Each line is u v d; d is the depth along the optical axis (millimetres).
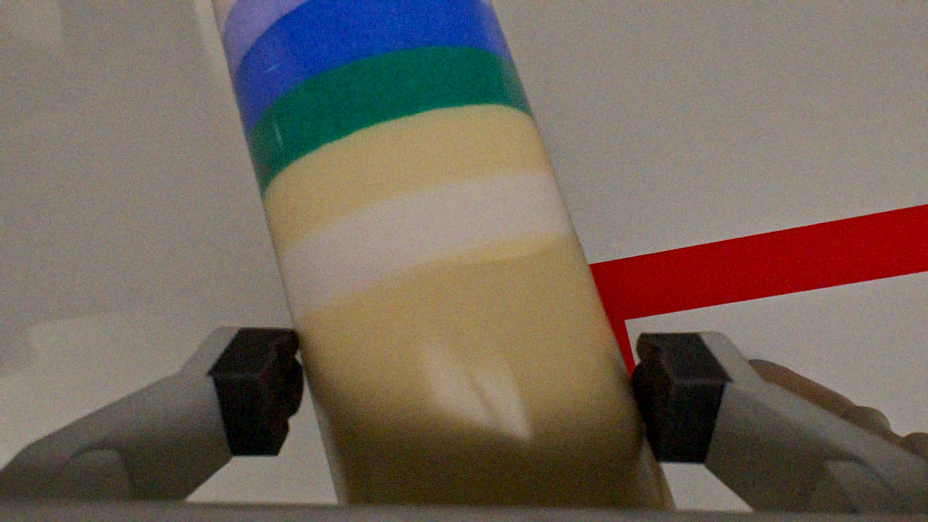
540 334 85
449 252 85
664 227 282
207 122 328
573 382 86
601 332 96
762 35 280
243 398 86
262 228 318
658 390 89
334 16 93
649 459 92
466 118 92
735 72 281
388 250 86
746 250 274
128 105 338
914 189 264
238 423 88
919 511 59
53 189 343
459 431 80
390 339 84
